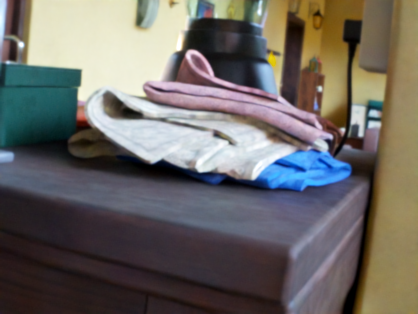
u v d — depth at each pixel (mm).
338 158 743
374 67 607
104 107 547
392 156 562
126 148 467
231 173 456
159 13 4864
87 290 398
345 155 788
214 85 569
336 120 10721
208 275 323
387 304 575
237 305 335
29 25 3409
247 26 728
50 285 412
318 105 10118
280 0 8007
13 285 428
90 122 496
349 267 535
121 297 386
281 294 306
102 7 4075
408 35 544
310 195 459
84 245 357
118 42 4346
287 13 8383
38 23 3464
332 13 10565
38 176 426
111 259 350
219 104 534
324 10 10623
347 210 455
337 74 10635
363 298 586
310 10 9682
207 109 541
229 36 714
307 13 9516
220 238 319
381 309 578
